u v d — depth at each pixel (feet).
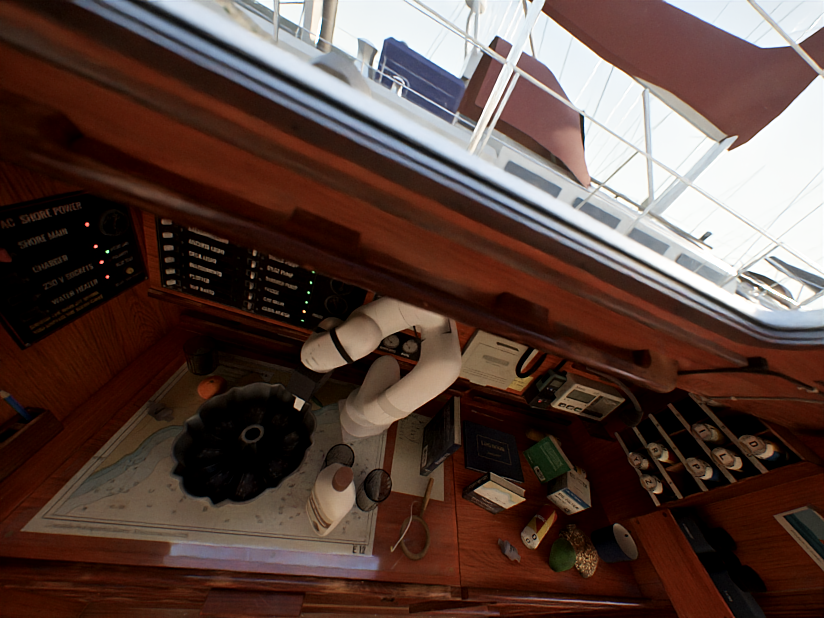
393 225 0.816
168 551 1.496
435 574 1.910
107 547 1.422
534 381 2.787
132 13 0.452
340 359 1.576
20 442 1.414
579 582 2.271
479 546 2.160
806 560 1.734
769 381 1.273
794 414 1.654
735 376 1.309
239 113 0.579
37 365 1.470
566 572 2.288
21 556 1.301
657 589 2.340
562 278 0.841
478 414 3.211
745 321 0.897
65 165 0.648
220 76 0.498
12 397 1.339
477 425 3.012
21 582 1.444
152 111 0.625
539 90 6.257
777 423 1.906
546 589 2.130
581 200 7.654
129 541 1.466
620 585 2.396
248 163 0.711
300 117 0.539
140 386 2.015
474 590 1.871
